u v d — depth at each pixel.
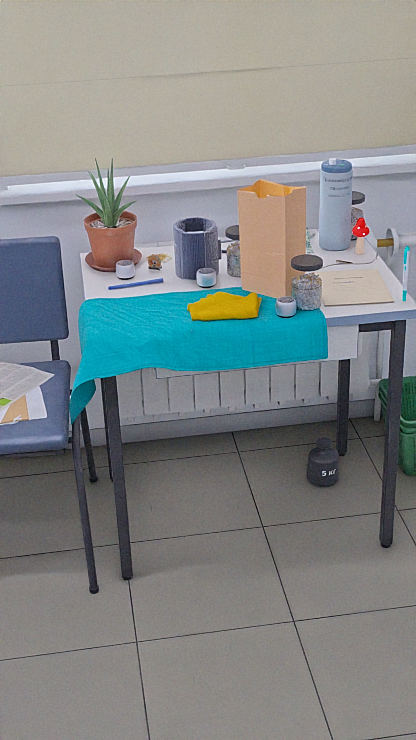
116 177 3.058
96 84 2.870
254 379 3.273
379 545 2.931
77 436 2.685
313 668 2.530
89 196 2.982
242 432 3.472
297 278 2.532
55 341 2.945
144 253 2.913
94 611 2.731
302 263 2.504
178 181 3.009
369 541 2.948
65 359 3.269
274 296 2.623
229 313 2.504
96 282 2.749
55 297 2.865
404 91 3.011
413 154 3.156
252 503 3.123
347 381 3.198
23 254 2.821
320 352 2.519
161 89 2.903
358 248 2.849
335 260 2.826
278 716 2.403
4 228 3.041
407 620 2.665
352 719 2.389
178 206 3.089
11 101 2.857
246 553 2.919
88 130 2.926
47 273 2.842
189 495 3.169
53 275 2.846
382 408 3.333
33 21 2.771
